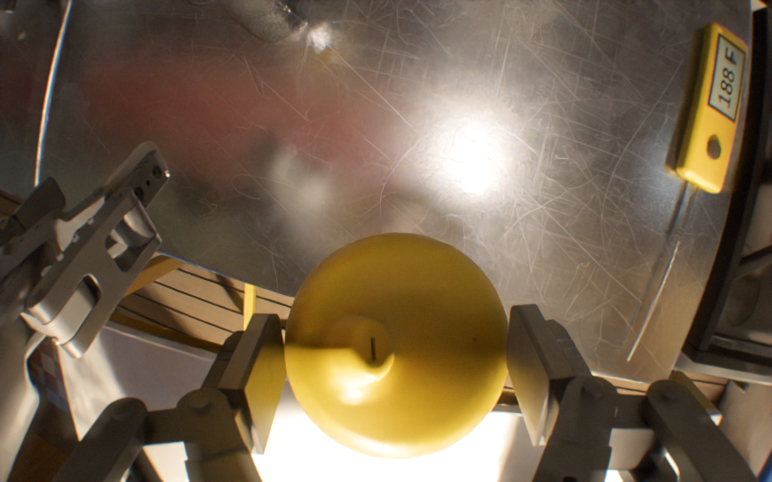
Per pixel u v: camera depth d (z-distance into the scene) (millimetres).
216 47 265
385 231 274
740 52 202
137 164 174
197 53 267
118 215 134
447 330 125
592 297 266
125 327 442
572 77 242
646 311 262
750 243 283
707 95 214
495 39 244
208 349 440
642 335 266
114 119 283
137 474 80
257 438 98
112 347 436
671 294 258
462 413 121
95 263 124
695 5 216
